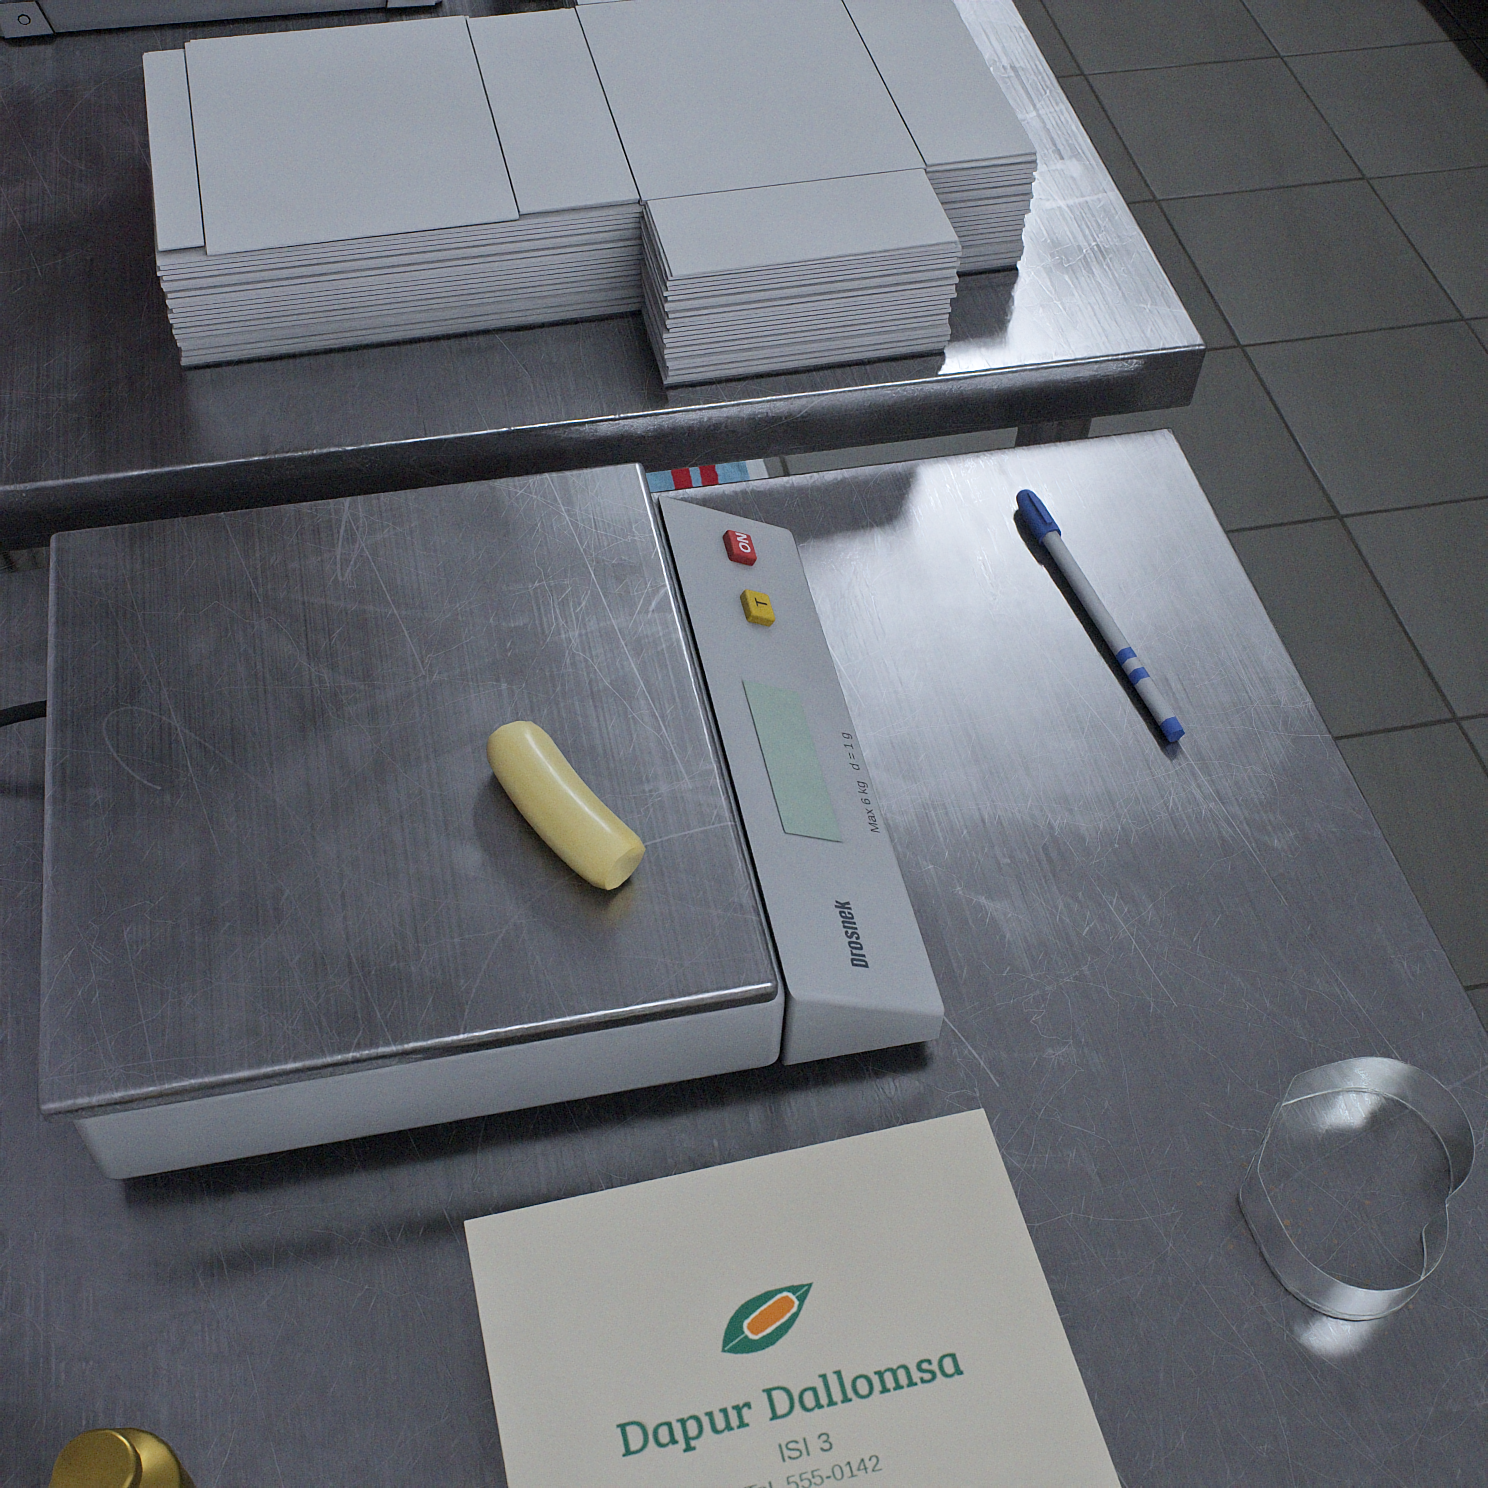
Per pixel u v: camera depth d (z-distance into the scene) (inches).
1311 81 104.29
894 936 26.85
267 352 34.62
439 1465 23.42
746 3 38.17
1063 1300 25.04
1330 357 89.41
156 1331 24.36
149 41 40.99
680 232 33.34
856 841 27.78
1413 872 70.69
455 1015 23.94
